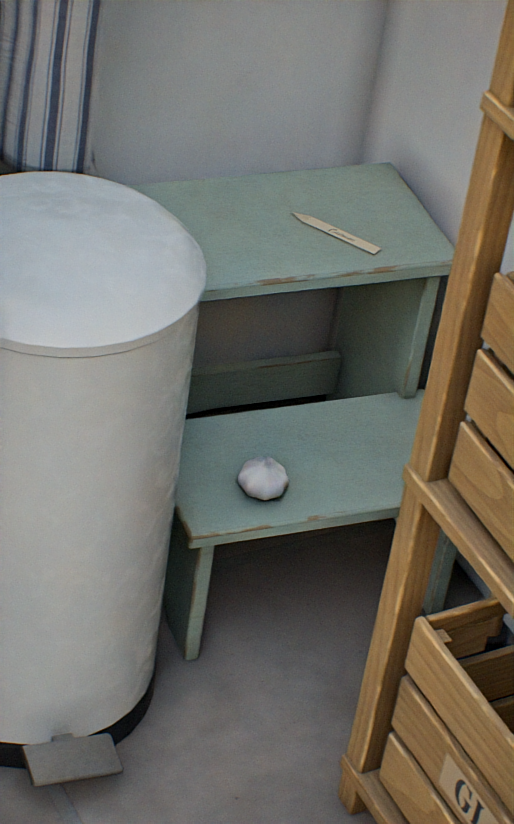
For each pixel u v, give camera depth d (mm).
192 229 2445
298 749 2400
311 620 2574
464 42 2445
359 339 2695
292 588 2616
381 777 2256
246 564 2640
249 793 2337
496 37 2382
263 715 2436
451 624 2138
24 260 2010
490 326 1892
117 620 2237
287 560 2656
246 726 2418
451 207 2543
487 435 1932
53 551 2131
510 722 2303
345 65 2617
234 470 2444
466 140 2483
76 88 2277
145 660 2344
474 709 2044
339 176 2581
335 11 2557
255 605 2583
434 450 2006
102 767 2254
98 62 2269
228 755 2379
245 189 2529
